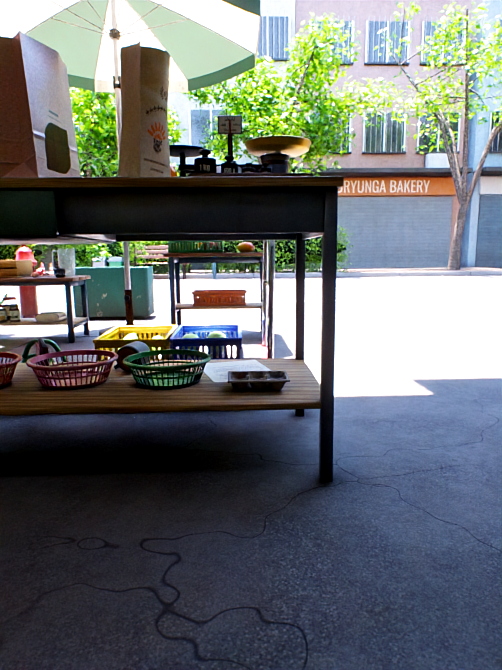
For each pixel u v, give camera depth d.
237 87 14.624
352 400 2.033
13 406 1.264
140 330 2.322
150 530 1.081
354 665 0.720
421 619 0.810
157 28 3.681
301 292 1.762
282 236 1.737
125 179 1.142
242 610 0.834
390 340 3.447
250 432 1.675
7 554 0.998
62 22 3.541
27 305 4.768
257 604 0.848
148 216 1.177
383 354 2.965
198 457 1.471
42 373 1.403
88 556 0.989
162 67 1.185
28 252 4.719
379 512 1.147
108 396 1.347
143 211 1.174
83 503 1.202
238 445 1.561
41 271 4.761
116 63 3.339
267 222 1.190
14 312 3.504
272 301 1.924
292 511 1.155
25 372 1.638
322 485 1.284
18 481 1.324
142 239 1.720
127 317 3.624
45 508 1.180
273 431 1.683
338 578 0.914
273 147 1.467
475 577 0.914
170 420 1.806
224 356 1.976
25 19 3.397
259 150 1.497
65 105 1.303
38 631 0.792
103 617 0.821
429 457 1.455
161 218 1.179
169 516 1.138
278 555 0.986
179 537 1.053
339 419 1.799
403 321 4.420
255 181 1.154
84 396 1.349
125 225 1.178
